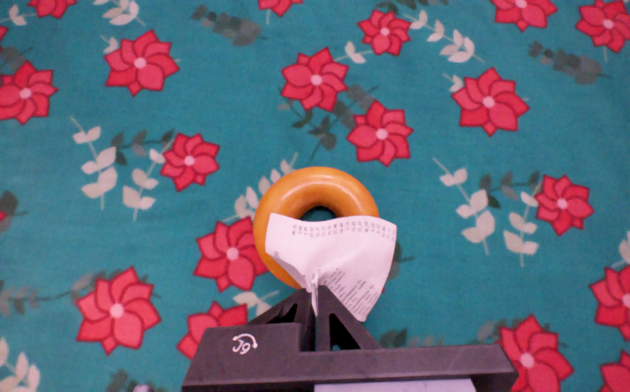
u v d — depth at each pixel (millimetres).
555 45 219
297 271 111
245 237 190
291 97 209
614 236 193
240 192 196
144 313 181
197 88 210
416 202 196
